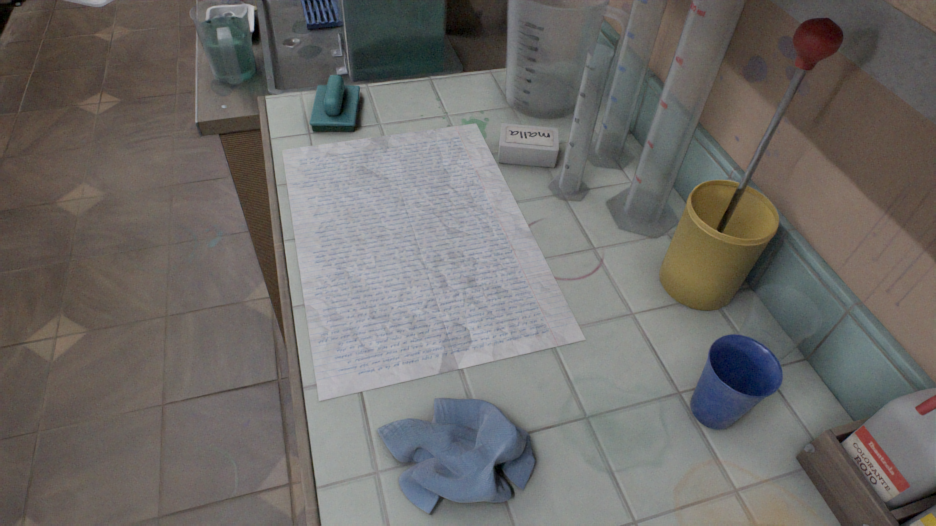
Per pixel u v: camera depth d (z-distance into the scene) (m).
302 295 0.700
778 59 0.653
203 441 1.464
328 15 1.276
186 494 1.378
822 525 0.551
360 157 0.872
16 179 2.052
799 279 0.665
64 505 1.347
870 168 0.569
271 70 1.075
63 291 1.748
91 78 2.480
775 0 0.642
